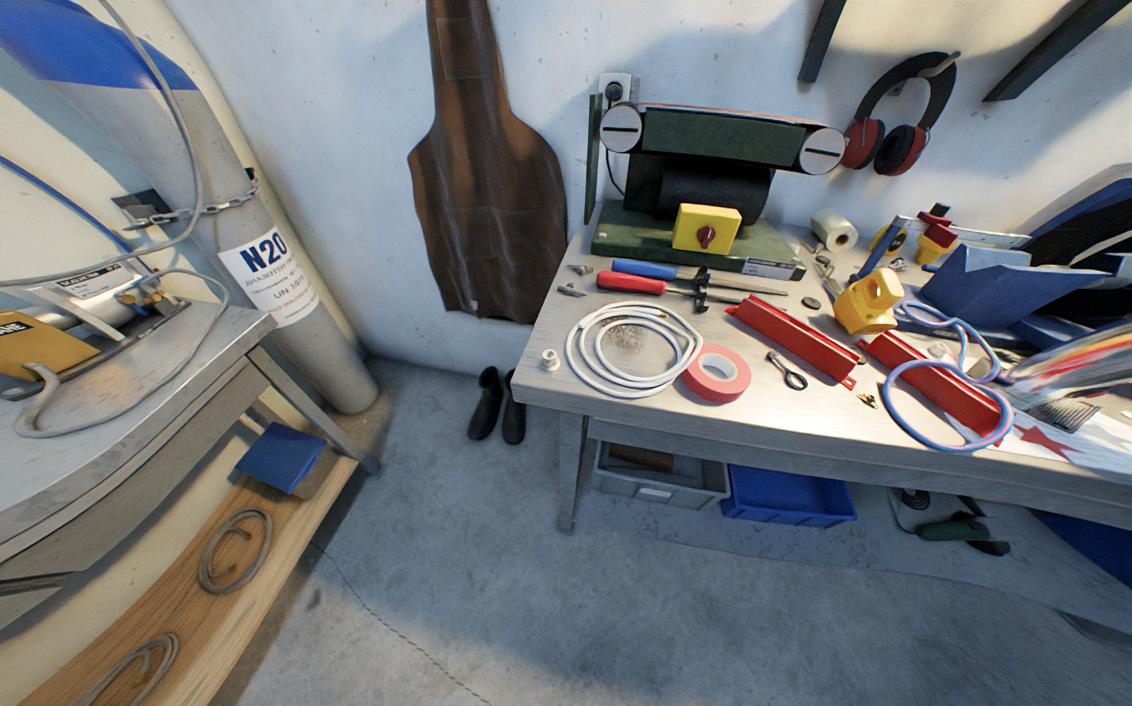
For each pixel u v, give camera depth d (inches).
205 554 29.33
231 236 28.27
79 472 13.66
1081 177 18.68
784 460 15.54
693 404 12.36
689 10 18.57
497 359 54.49
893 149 19.32
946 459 10.27
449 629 31.45
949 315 15.16
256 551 31.01
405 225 38.37
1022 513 31.05
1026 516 30.81
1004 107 17.13
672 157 20.49
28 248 20.02
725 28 18.77
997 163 18.97
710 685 26.95
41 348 17.98
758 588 33.35
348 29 23.29
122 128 19.53
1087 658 26.92
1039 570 27.14
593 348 14.86
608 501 36.48
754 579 34.13
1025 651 26.80
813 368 13.63
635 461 38.45
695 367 12.85
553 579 35.41
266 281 33.01
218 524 32.77
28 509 12.66
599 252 21.51
